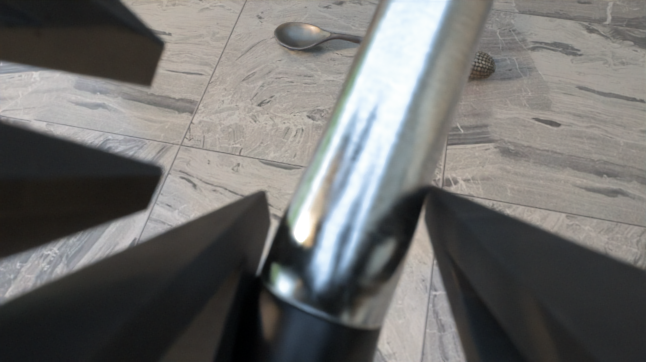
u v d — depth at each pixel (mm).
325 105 345
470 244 73
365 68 86
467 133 327
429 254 284
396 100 82
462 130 329
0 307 53
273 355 80
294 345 80
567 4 389
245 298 92
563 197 300
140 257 67
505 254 63
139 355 53
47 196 50
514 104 338
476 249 70
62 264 290
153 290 57
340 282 81
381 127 82
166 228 300
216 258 76
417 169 84
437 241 95
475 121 332
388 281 85
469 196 303
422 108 83
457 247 81
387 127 82
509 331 60
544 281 54
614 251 280
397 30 84
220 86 358
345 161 83
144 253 69
